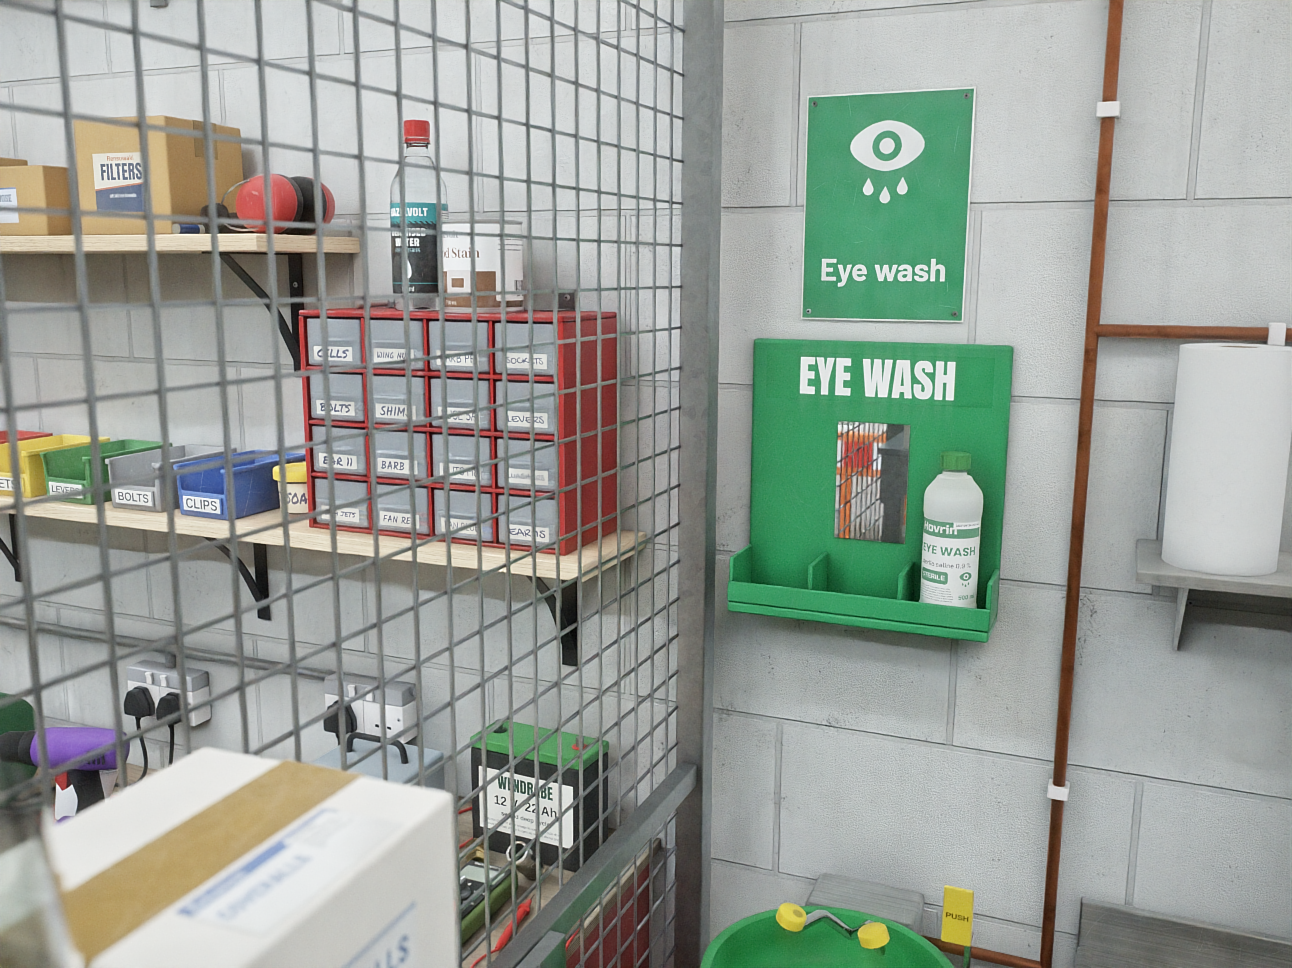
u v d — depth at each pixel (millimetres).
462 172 957
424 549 1502
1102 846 1422
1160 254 1289
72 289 1944
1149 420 1321
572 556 1455
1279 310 1252
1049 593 1397
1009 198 1342
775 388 1475
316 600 1847
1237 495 1166
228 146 1693
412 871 522
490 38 1566
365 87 832
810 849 1579
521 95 1562
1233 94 1236
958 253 1370
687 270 1426
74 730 1675
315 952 457
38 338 1994
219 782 563
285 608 1876
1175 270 1286
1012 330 1364
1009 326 1365
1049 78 1304
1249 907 1366
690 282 1427
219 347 716
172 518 689
